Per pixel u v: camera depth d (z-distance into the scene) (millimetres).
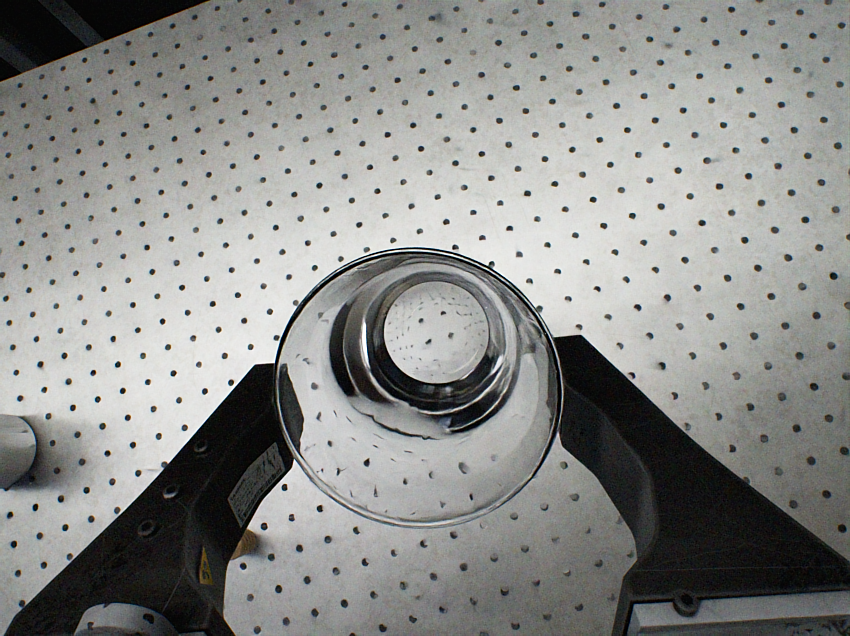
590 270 480
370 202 519
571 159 501
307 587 461
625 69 510
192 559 125
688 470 125
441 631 441
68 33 719
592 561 436
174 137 563
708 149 486
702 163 484
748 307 457
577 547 440
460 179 512
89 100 584
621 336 466
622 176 492
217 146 553
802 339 447
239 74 565
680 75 502
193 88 569
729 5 509
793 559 107
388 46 548
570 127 507
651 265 474
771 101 487
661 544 112
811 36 498
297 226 525
